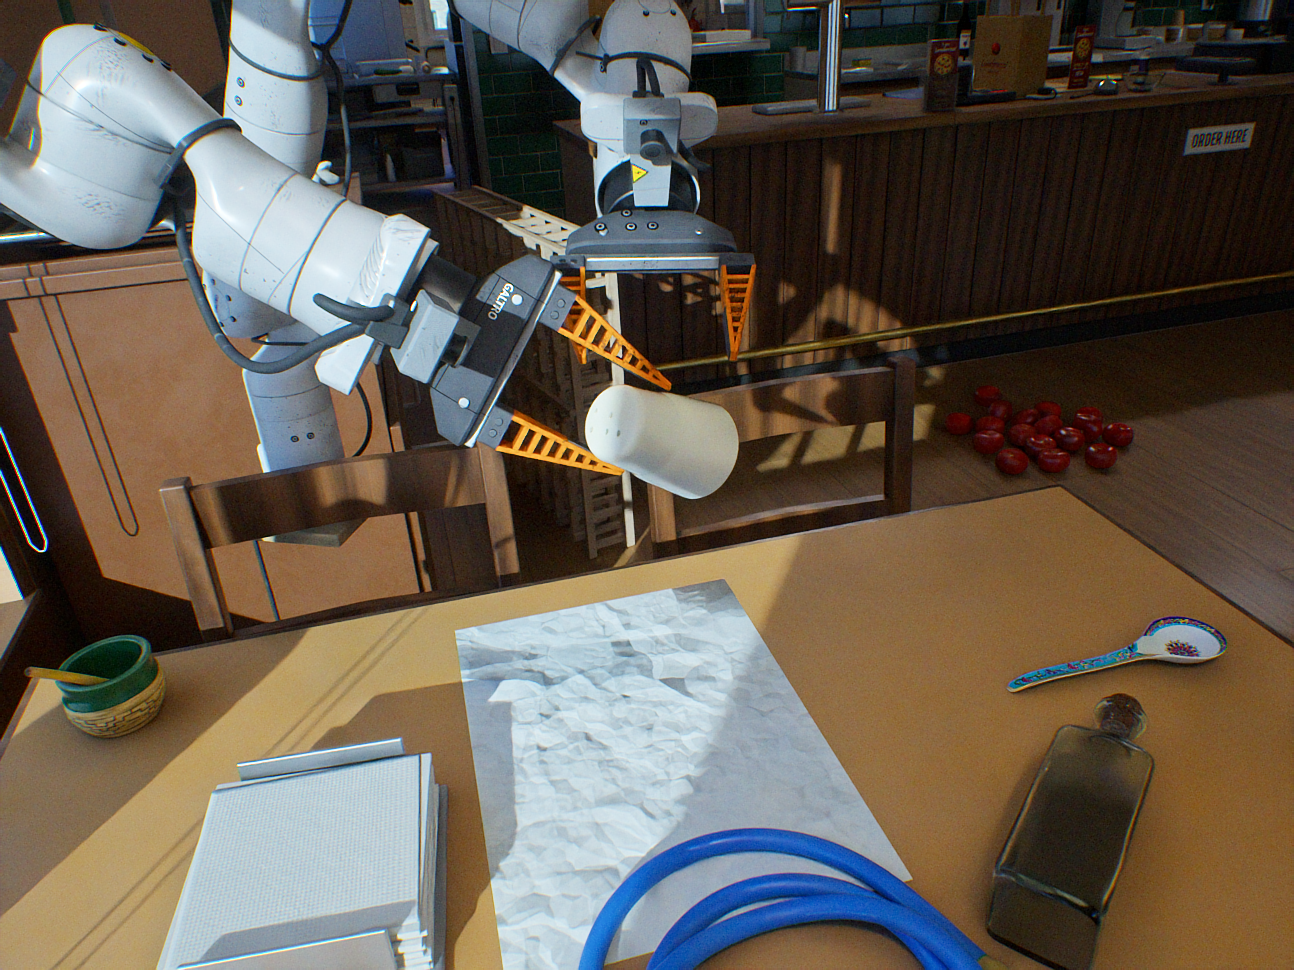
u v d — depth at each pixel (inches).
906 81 189.91
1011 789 29.66
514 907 26.68
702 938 24.54
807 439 121.03
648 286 121.72
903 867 27.24
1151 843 27.58
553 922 26.19
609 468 21.80
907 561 41.53
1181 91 129.63
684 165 25.59
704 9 414.24
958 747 31.39
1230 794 29.05
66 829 30.08
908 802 29.40
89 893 27.83
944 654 35.72
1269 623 83.00
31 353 50.67
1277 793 28.99
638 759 31.60
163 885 27.96
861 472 112.20
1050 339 145.60
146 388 53.12
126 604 58.43
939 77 121.61
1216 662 34.55
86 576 56.94
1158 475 107.99
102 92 17.28
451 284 19.59
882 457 115.45
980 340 141.99
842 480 110.64
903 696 33.74
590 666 36.09
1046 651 35.58
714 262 25.03
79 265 49.45
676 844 28.38
